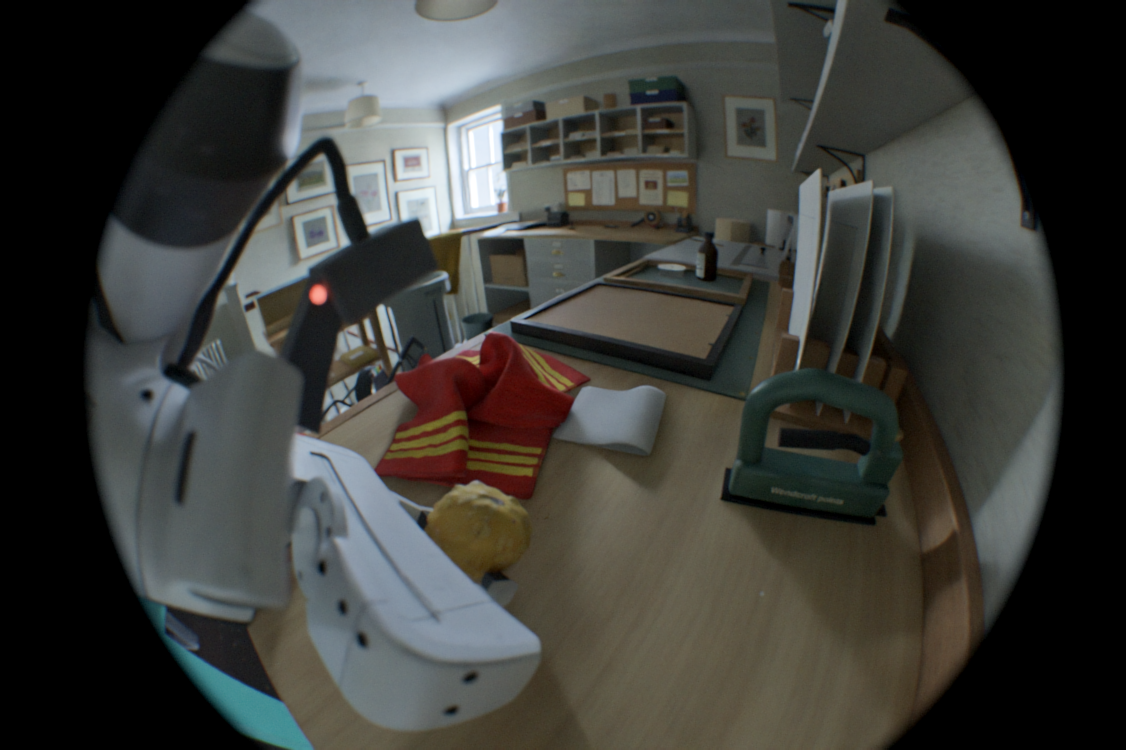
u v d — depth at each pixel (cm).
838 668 10.3
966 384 16.3
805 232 35.2
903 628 10.2
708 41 137.0
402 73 167.7
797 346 32.2
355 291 9.5
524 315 58.1
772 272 89.2
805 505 21.6
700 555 20.8
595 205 245.2
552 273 225.7
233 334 169.2
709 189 195.0
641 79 159.2
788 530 21.1
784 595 16.5
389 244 10.0
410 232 10.5
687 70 157.2
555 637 16.4
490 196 315.6
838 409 31.5
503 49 166.2
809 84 71.1
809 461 22.2
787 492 21.9
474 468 29.5
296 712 7.7
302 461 14.2
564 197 255.2
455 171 310.4
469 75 206.1
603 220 246.4
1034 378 6.2
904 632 9.9
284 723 19.6
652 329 51.0
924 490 17.9
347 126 176.4
